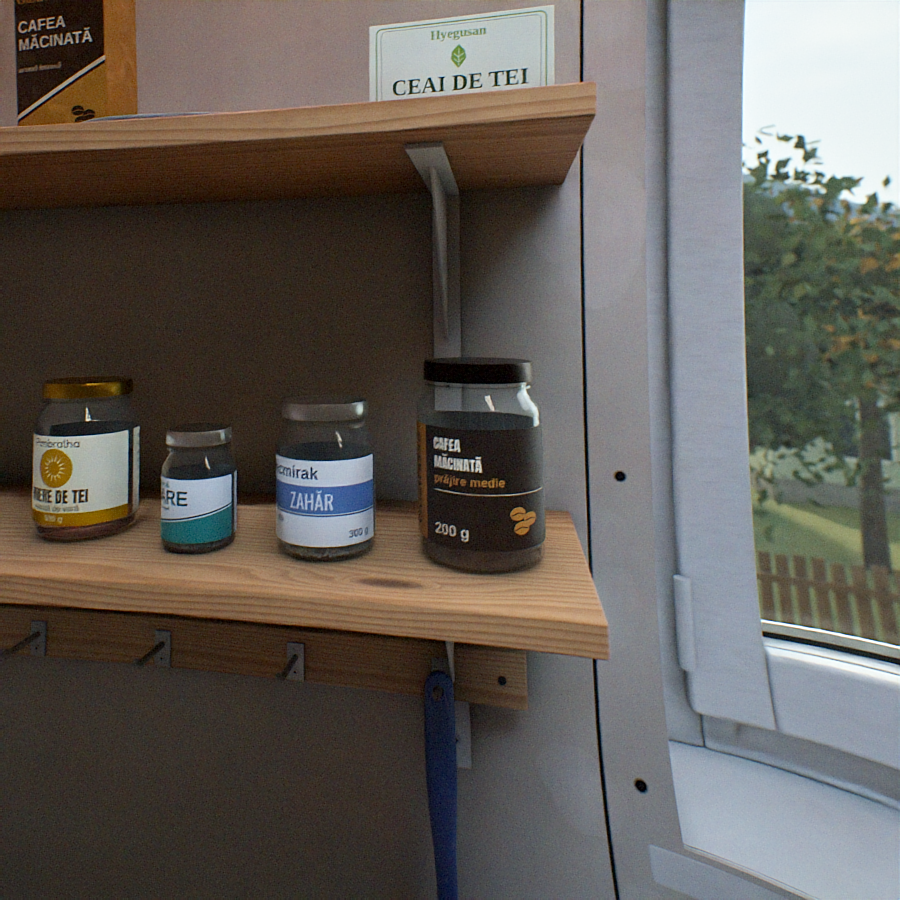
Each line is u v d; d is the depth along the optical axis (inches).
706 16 26.97
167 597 17.78
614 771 23.58
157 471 27.45
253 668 25.61
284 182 22.84
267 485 26.41
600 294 23.81
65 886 27.89
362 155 19.04
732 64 26.74
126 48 23.26
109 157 19.20
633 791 23.47
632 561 23.49
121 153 18.72
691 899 23.19
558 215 24.16
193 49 27.36
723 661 26.56
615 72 23.83
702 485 26.74
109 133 18.36
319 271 26.08
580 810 23.81
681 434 26.91
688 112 27.04
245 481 26.62
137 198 25.93
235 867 26.44
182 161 19.68
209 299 27.07
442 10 25.18
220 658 25.91
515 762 24.26
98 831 27.67
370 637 24.68
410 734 25.07
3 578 18.84
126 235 27.92
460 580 17.73
